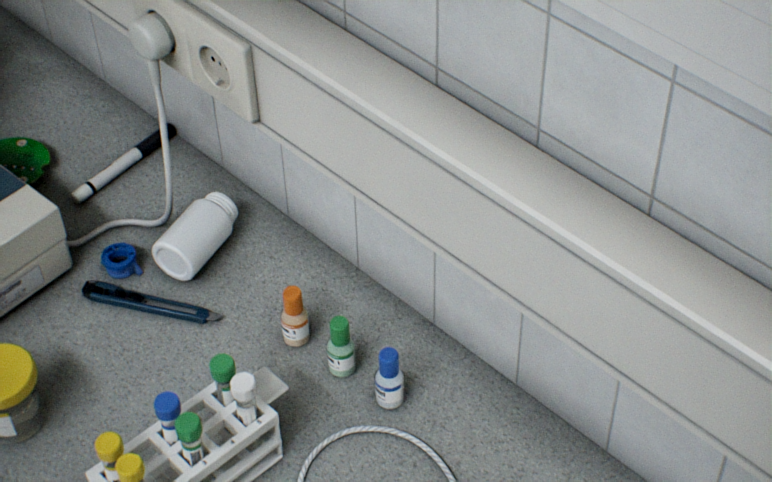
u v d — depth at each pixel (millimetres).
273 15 1041
